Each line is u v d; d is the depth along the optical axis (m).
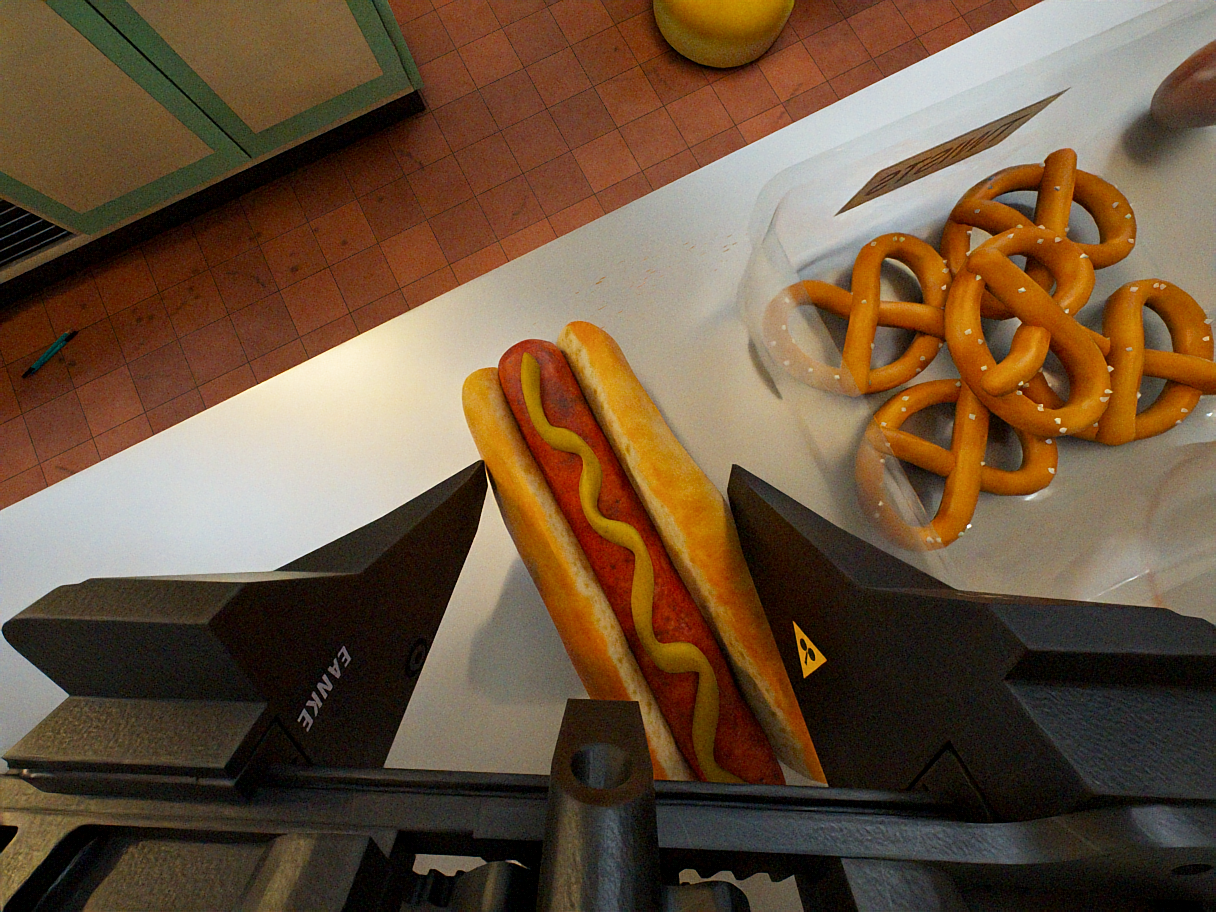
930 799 0.054
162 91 0.839
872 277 0.147
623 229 0.168
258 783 0.055
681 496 0.111
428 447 0.159
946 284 0.150
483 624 0.151
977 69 0.173
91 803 0.054
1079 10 0.176
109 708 0.056
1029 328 0.135
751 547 0.109
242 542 0.156
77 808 0.053
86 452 1.082
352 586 0.071
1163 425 0.143
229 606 0.050
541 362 0.116
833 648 0.078
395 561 0.083
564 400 0.115
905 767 0.062
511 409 0.123
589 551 0.115
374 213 1.147
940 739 0.056
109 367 1.108
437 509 0.097
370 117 1.130
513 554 0.154
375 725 0.081
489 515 0.156
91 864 0.051
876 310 0.145
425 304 0.166
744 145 1.153
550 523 0.112
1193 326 0.148
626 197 1.140
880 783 0.068
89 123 0.829
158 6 0.734
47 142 0.826
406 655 0.090
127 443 1.083
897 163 0.127
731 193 0.169
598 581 0.116
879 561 0.077
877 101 0.173
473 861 0.142
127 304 1.128
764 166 0.170
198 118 0.905
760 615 0.107
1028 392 0.146
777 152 0.171
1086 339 0.132
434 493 0.103
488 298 0.165
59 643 0.051
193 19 0.768
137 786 0.052
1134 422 0.139
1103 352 0.147
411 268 1.127
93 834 0.053
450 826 0.051
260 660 0.055
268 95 0.924
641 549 0.105
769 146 0.171
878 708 0.068
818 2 1.201
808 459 0.156
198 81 0.851
